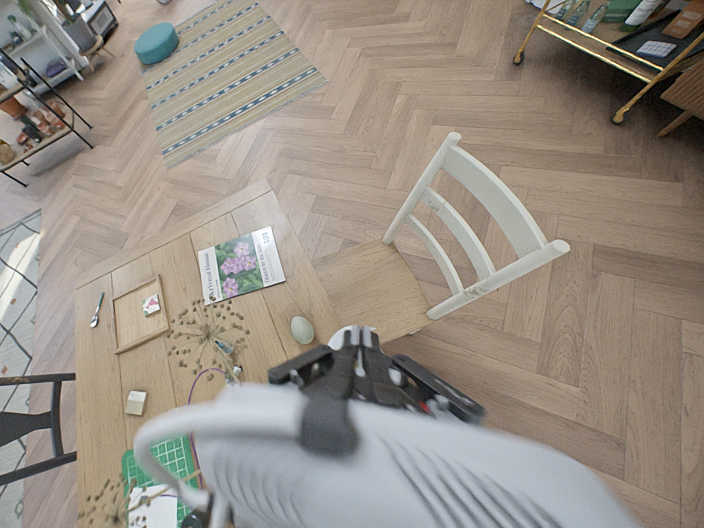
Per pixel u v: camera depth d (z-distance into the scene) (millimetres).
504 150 1509
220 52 2778
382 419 61
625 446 965
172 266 936
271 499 60
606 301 1133
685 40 1231
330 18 2454
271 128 2131
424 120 1740
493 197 582
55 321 2022
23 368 1932
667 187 1221
